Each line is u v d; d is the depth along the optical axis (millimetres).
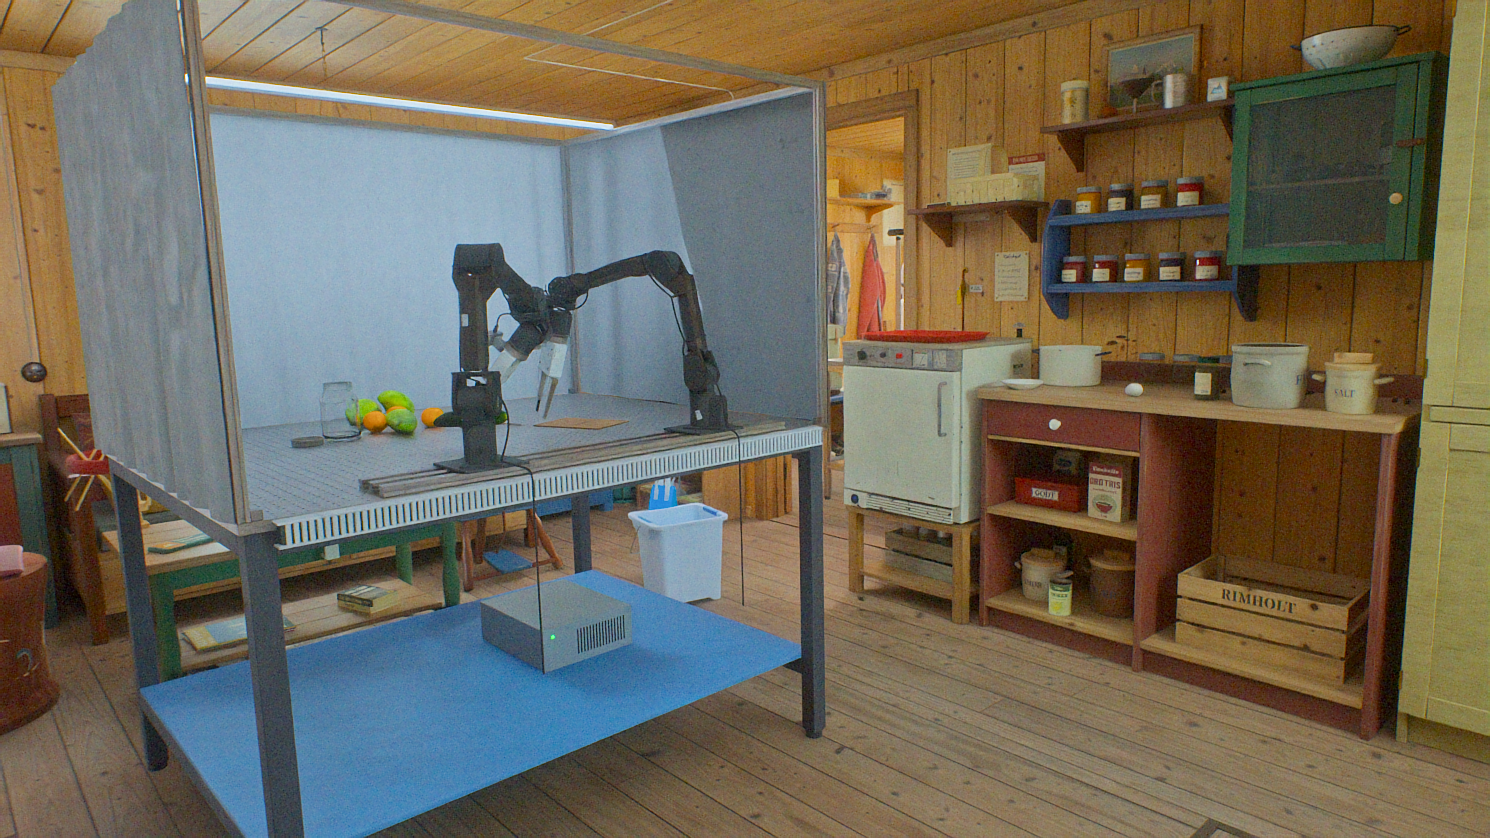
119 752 2591
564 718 2214
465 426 1843
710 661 2530
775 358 2592
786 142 2482
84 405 3888
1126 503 3081
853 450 3640
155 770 2483
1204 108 2923
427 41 3695
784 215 2515
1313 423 2486
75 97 2028
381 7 1601
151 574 2629
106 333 2087
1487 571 2296
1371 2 2741
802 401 2555
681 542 3619
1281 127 2934
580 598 2719
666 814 2225
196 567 2753
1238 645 2803
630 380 3113
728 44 3850
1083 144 3424
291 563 2929
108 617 3692
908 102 3974
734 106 2565
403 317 2900
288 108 4375
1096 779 2337
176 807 2305
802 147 2445
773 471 4963
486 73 4263
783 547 4456
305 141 2657
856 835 2124
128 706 2882
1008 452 3376
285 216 2642
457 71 4212
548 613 2600
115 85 1712
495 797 2317
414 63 4047
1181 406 2740
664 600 3030
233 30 3483
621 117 5445
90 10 3202
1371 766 2368
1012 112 3636
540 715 2233
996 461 3330
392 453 2158
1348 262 2684
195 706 2325
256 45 3696
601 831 2162
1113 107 3235
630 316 3075
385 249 2840
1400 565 2543
